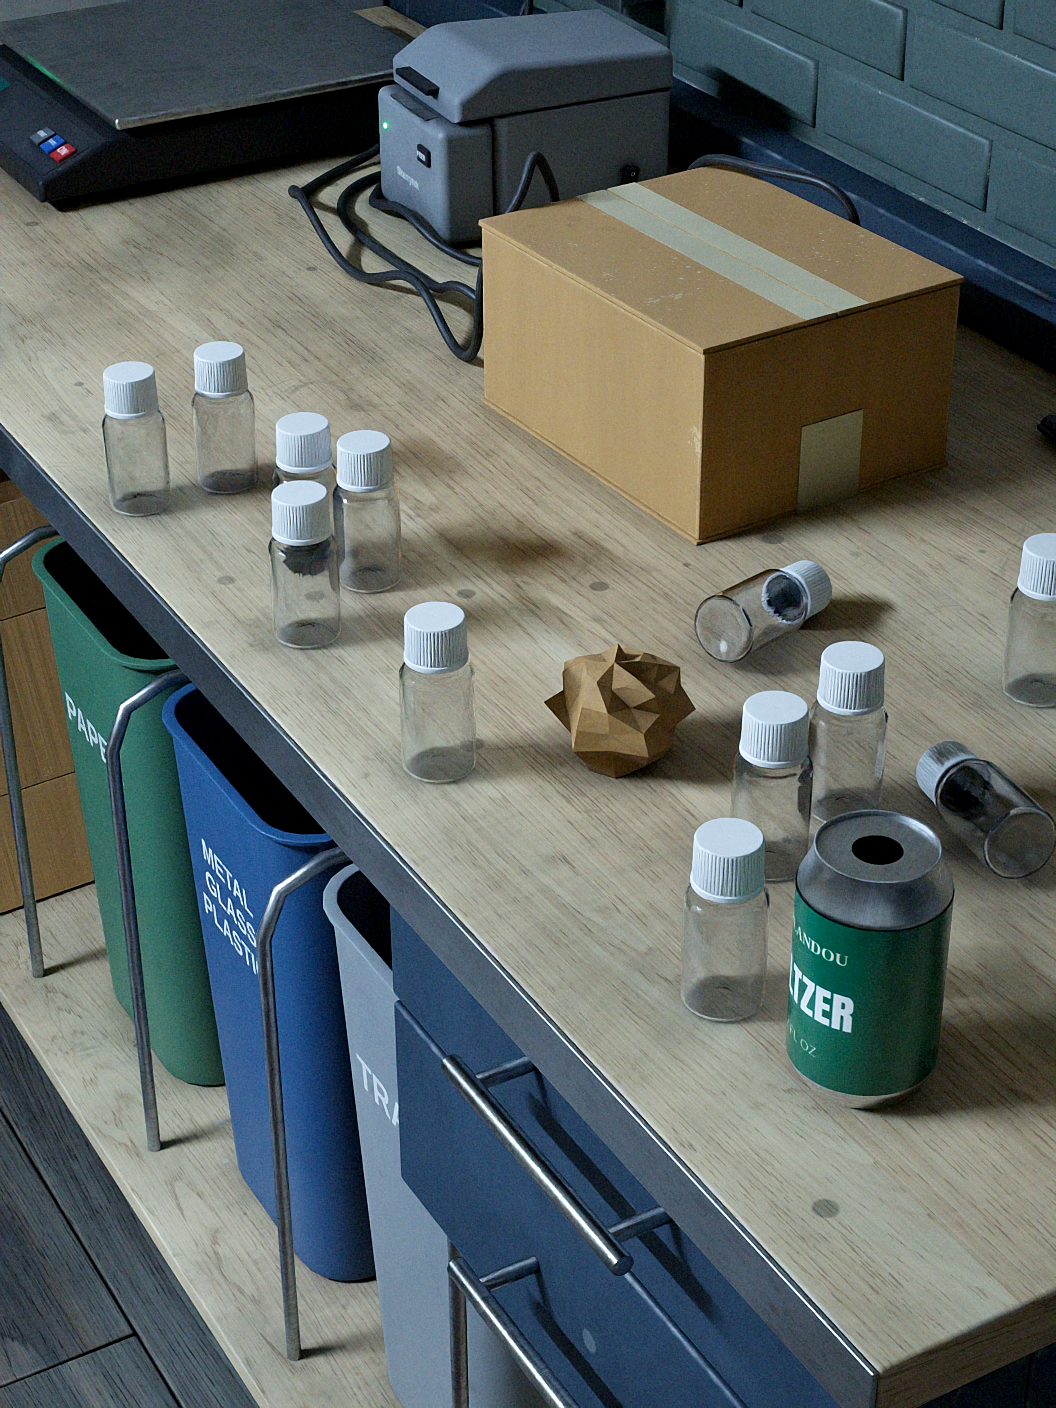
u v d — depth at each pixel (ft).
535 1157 4.056
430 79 6.389
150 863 7.090
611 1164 4.123
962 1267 3.398
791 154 6.575
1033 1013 3.852
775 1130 3.631
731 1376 3.939
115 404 5.121
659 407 5.095
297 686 4.669
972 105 6.052
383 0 8.353
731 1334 3.899
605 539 5.145
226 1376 7.190
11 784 7.610
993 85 5.971
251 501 5.296
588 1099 3.782
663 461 5.142
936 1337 3.290
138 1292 7.470
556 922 4.054
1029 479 5.362
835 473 5.238
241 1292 6.829
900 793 4.360
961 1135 3.620
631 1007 3.870
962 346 5.944
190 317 6.113
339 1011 6.305
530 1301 4.600
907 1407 3.309
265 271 6.355
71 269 6.374
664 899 4.104
